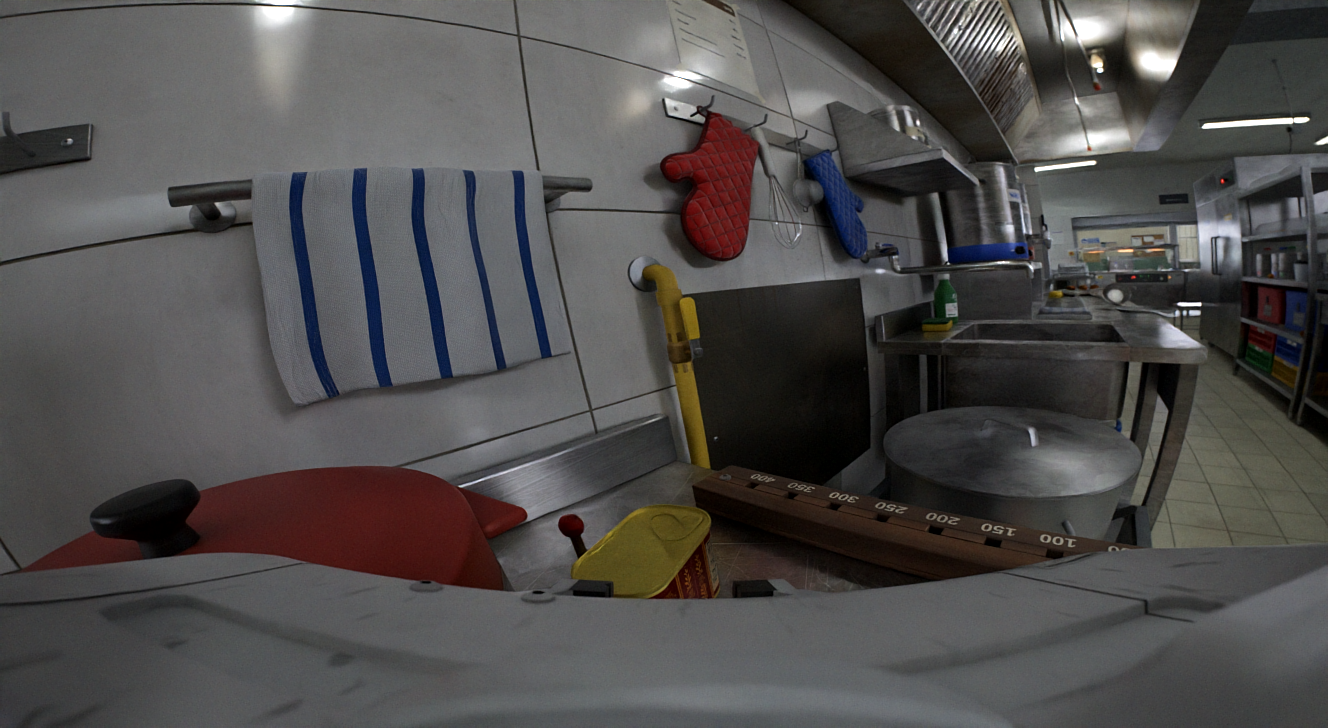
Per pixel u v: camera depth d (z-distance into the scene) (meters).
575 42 0.442
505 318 0.366
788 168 0.765
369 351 0.292
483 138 0.395
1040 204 2.381
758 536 0.350
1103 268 7.039
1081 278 4.044
